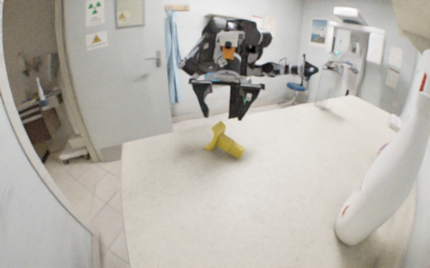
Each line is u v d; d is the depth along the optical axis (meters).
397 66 1.146
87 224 0.725
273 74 0.784
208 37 0.392
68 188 1.107
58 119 1.440
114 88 1.213
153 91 1.397
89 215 0.934
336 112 0.570
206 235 0.180
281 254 0.152
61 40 0.783
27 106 0.913
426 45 0.204
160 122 1.584
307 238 0.166
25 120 0.932
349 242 0.135
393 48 1.107
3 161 0.212
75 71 0.962
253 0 1.875
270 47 2.449
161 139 0.370
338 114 0.552
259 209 0.215
